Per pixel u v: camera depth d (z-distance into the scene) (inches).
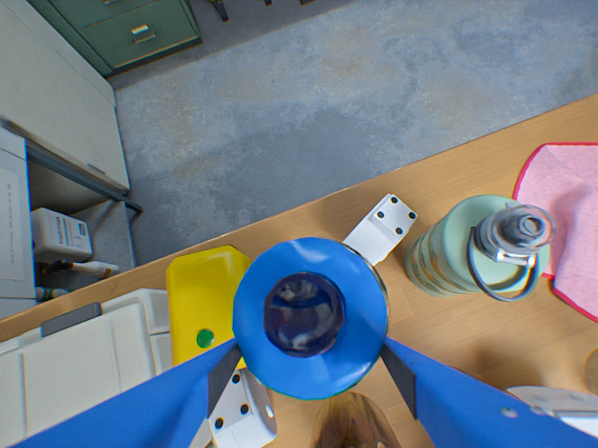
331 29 67.49
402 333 13.64
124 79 69.58
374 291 4.86
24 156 34.75
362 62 63.98
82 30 57.30
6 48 39.77
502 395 3.09
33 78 42.70
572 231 13.25
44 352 10.26
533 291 13.58
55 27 55.32
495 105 57.81
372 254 12.02
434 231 10.47
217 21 71.84
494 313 13.48
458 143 56.33
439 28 64.47
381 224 11.56
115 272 48.56
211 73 67.40
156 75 68.92
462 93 59.31
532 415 2.67
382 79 62.21
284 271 5.06
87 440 2.32
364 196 15.72
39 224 43.09
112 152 56.18
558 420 2.60
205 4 73.93
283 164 58.88
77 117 49.51
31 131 38.66
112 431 2.44
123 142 64.41
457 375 3.66
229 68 67.28
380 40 65.17
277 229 15.69
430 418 3.32
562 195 14.42
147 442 2.44
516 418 2.62
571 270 13.10
